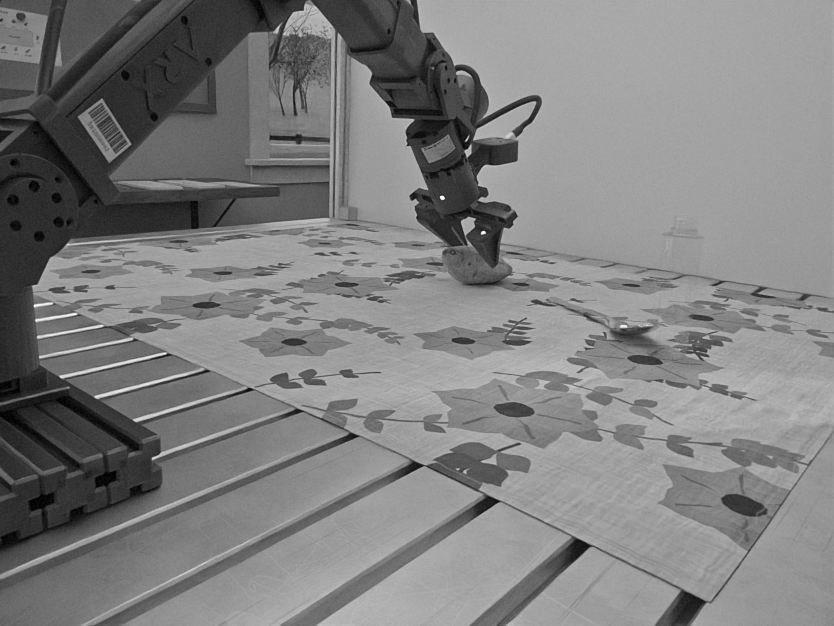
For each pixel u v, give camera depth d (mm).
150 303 729
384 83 703
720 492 391
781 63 918
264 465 397
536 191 1188
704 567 321
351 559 315
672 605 297
